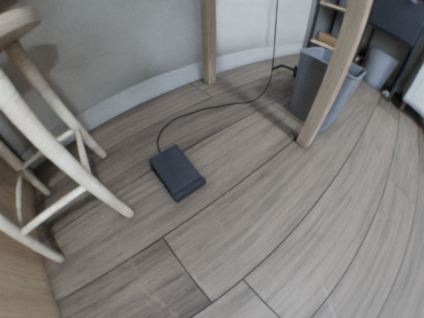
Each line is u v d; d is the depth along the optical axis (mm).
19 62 160
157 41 531
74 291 274
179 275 319
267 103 653
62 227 366
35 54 283
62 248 332
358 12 173
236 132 554
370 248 315
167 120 596
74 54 376
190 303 285
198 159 493
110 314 256
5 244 200
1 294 117
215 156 498
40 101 386
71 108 487
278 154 500
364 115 646
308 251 336
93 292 281
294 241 353
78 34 341
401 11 342
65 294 264
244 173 463
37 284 229
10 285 152
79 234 360
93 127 590
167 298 290
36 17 103
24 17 80
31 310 161
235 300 287
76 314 241
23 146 415
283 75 821
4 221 168
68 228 366
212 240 364
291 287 294
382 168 461
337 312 242
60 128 490
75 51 372
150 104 662
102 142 546
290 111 615
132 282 305
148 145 529
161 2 421
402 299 206
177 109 633
